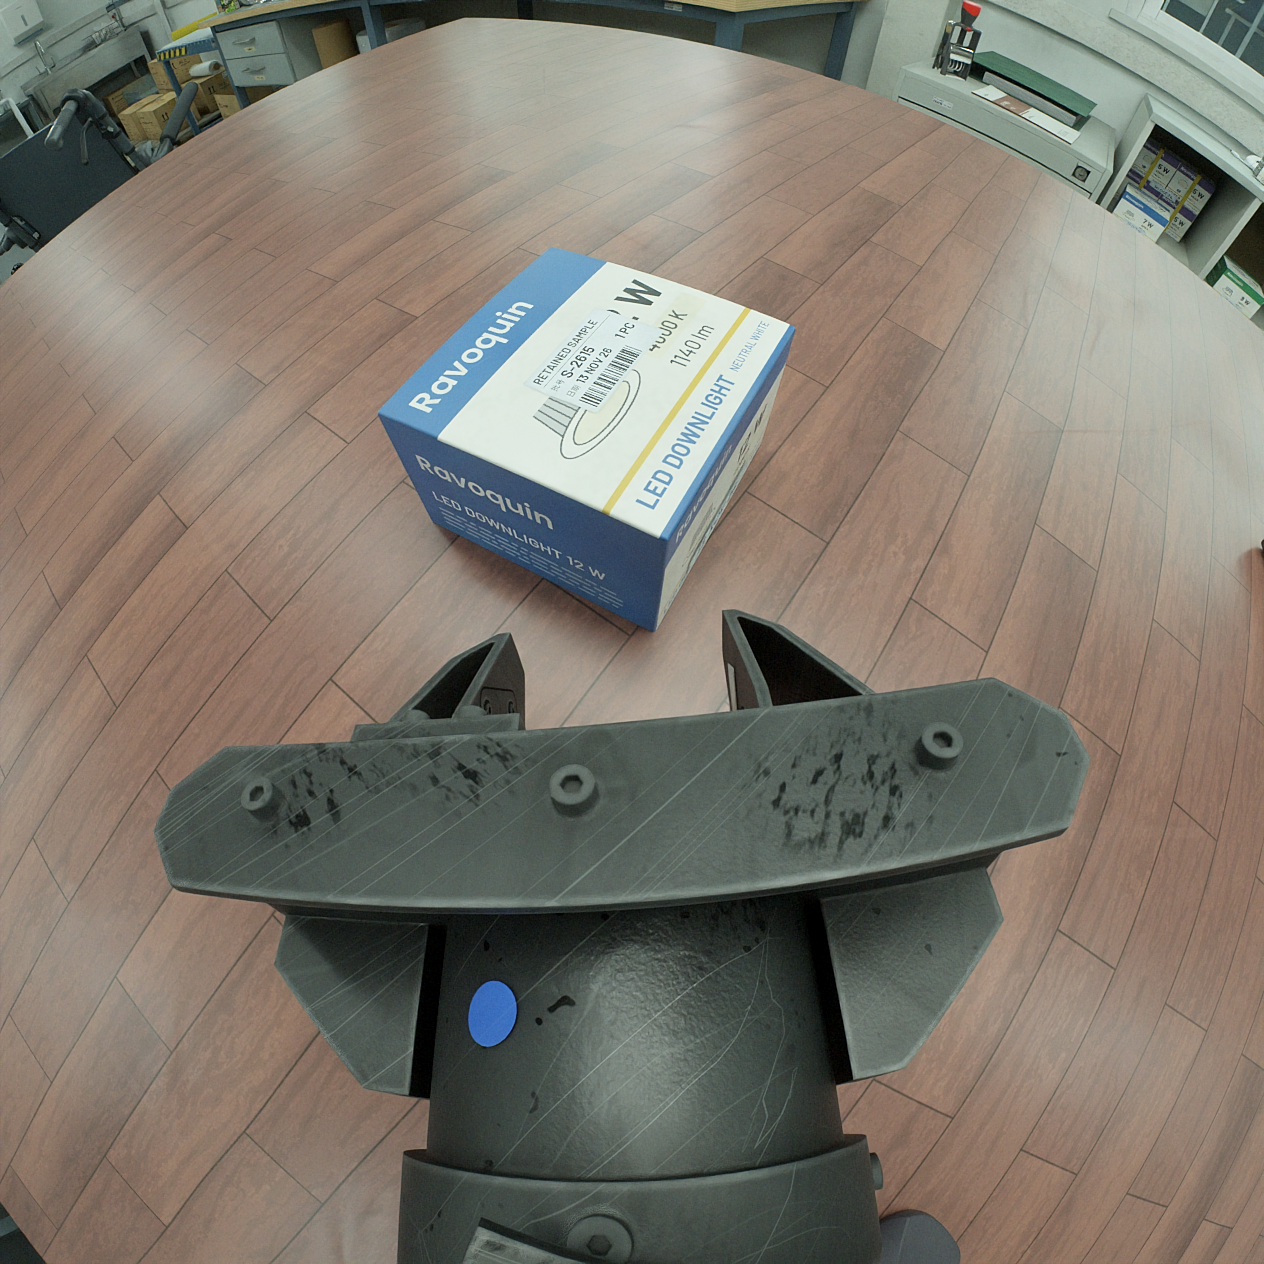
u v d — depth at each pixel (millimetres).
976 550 256
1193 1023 166
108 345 317
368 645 231
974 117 708
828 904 75
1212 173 697
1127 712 226
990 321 327
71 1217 111
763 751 58
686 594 242
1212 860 196
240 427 277
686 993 56
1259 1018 160
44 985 161
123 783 202
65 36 1654
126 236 391
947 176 422
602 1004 54
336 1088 164
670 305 205
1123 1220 129
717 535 253
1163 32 543
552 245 336
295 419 278
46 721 210
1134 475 283
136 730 212
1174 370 334
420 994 70
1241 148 600
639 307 204
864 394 290
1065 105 667
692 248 337
